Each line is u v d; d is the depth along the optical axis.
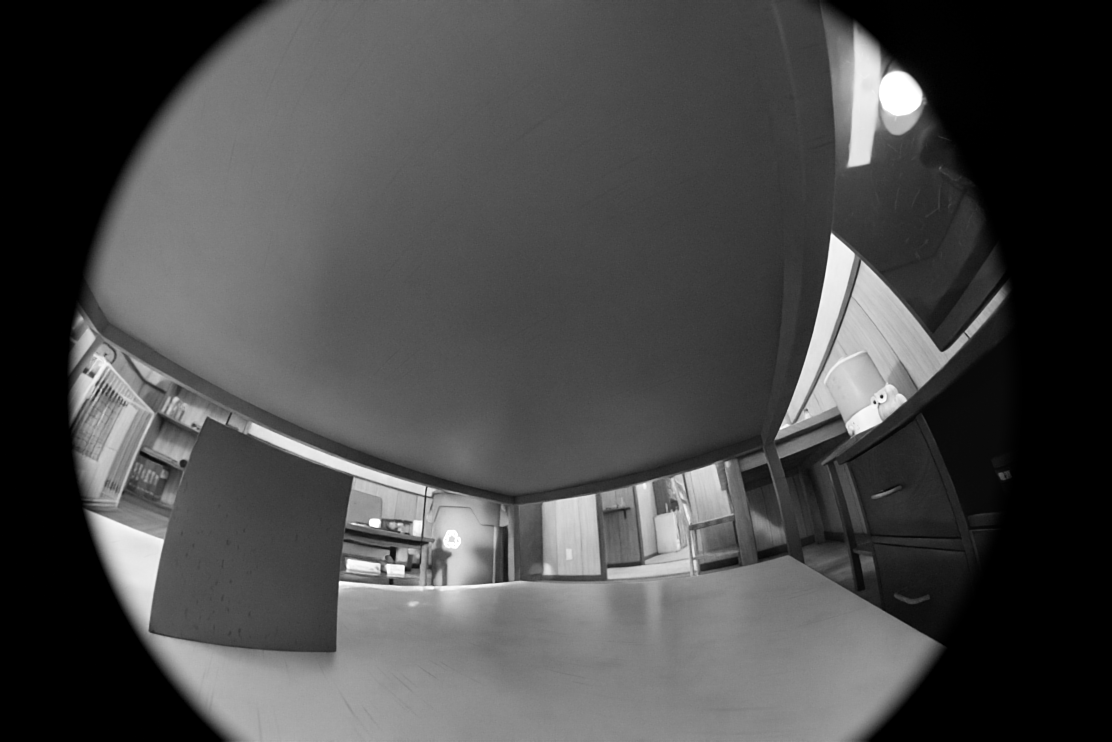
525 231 0.252
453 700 0.155
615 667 0.231
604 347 0.410
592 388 0.506
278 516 0.215
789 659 0.131
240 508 0.178
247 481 0.197
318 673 0.132
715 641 0.238
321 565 0.235
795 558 0.551
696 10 0.067
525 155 0.185
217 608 0.106
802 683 0.090
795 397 1.664
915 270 0.193
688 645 0.251
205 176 0.106
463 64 0.113
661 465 0.997
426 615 0.446
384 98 0.123
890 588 0.196
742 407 0.608
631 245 0.265
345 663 0.171
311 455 2.418
